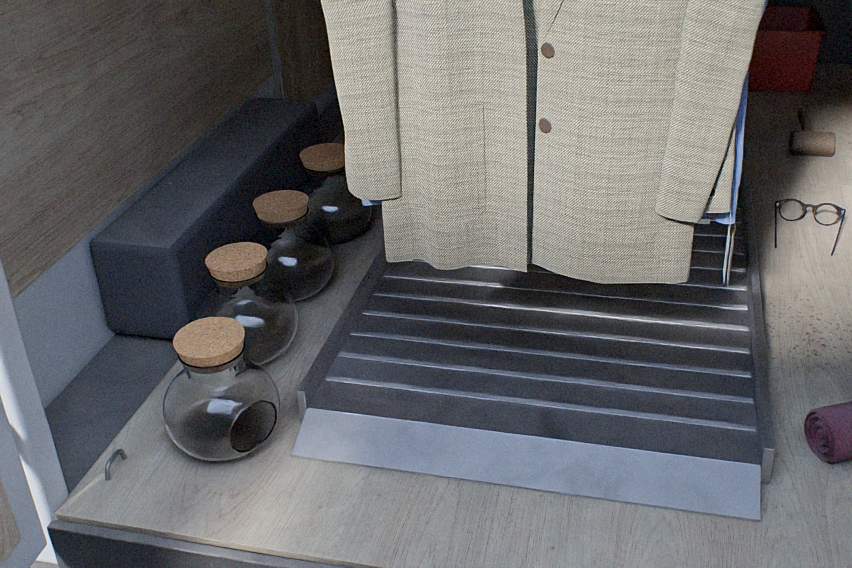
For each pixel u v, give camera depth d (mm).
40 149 1575
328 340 1664
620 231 1293
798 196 2220
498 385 1589
